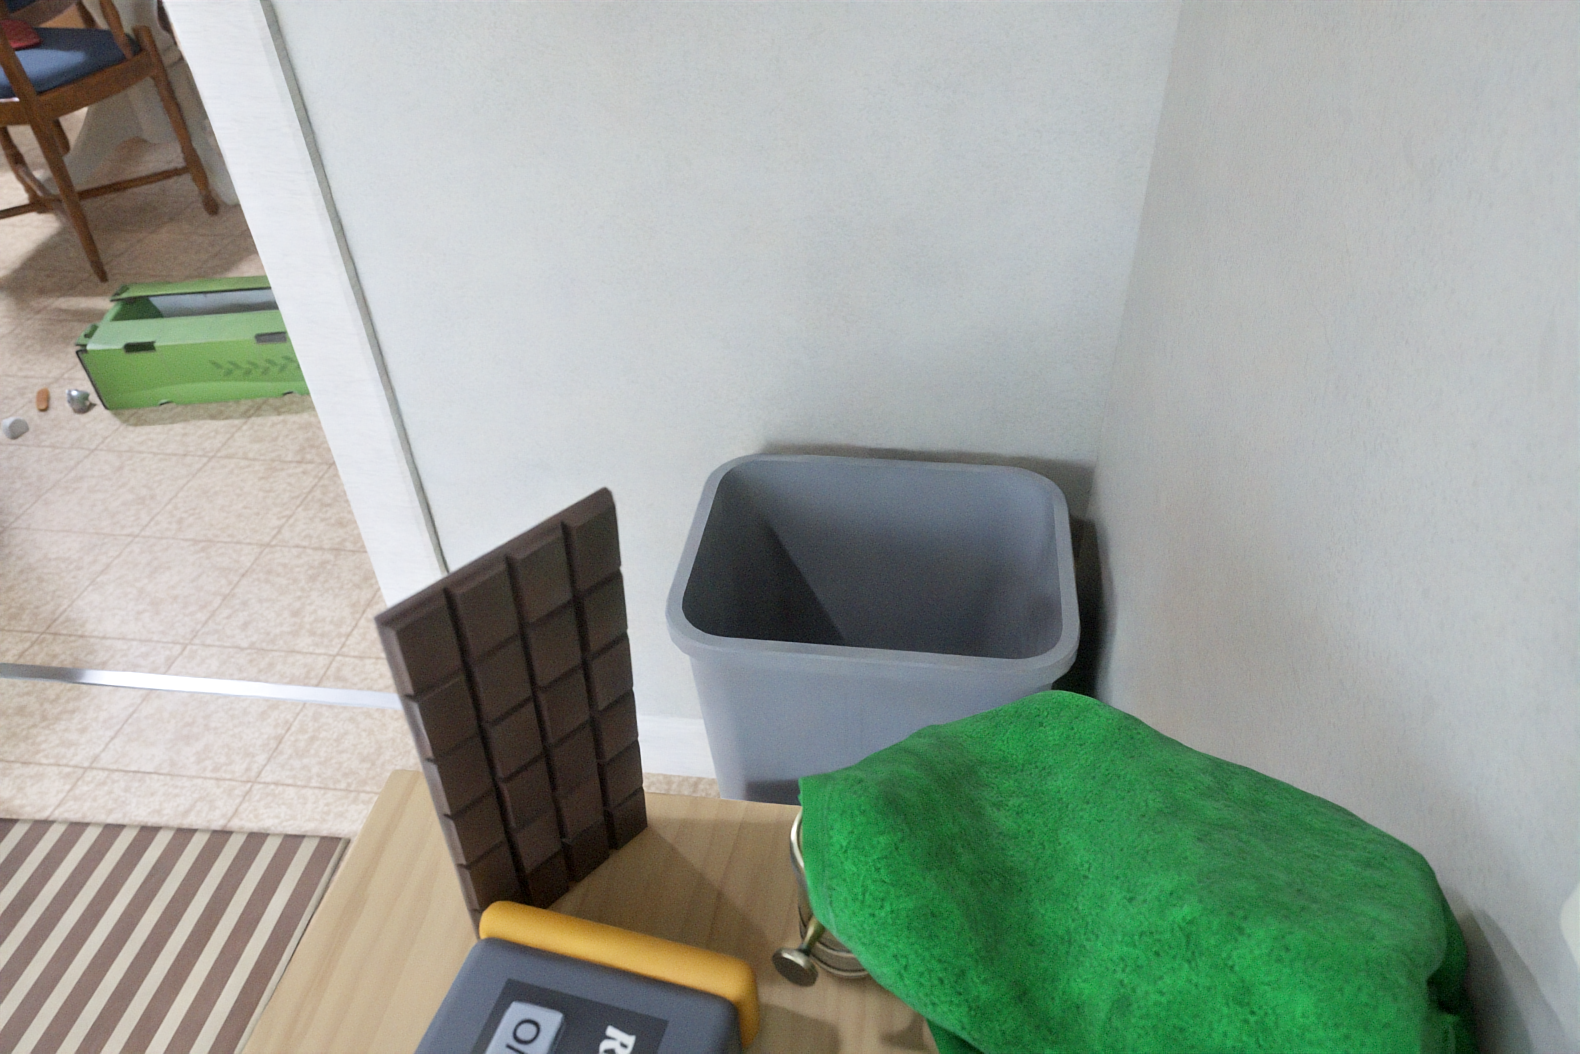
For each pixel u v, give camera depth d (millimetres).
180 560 1947
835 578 1213
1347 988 267
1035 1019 300
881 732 987
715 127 973
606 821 383
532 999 315
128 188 2968
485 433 1225
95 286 2798
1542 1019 298
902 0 889
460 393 1195
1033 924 323
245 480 2129
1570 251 306
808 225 1019
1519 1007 309
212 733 1633
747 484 1146
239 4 946
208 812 1522
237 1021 1287
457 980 322
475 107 993
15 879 1447
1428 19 409
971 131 945
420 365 1179
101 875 1446
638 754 370
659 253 1057
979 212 989
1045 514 1090
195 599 1865
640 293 1087
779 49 925
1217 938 288
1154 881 309
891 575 1199
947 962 303
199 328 2296
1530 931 305
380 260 1105
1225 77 706
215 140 3607
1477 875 334
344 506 2056
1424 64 409
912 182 980
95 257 2768
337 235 1081
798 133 967
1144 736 365
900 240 1016
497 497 1283
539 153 1011
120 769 1586
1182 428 755
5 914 1408
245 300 2524
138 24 3125
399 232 1082
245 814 1517
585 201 1034
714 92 954
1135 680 862
